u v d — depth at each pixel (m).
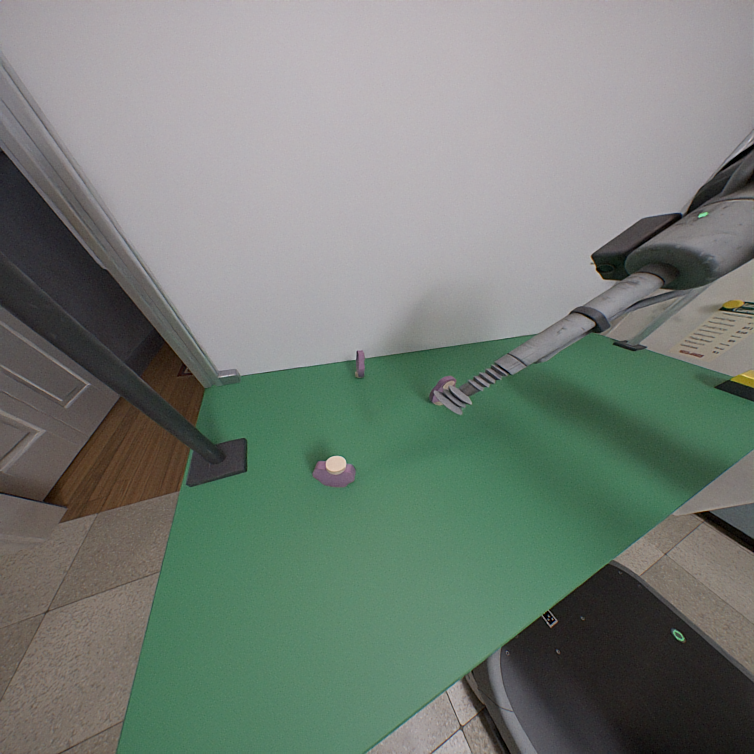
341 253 0.348
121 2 0.166
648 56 0.302
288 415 0.364
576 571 0.212
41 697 0.498
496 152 0.322
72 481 0.900
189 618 0.173
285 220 0.294
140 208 0.242
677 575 0.749
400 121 0.264
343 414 0.373
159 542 0.747
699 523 0.896
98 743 0.458
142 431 1.128
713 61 0.335
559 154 0.355
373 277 0.396
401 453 0.314
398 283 0.423
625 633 0.476
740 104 0.401
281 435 0.329
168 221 0.257
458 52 0.241
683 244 0.111
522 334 0.722
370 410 0.385
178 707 0.142
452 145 0.298
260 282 0.338
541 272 0.540
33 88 0.177
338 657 0.161
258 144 0.239
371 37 0.215
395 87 0.243
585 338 0.740
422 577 0.202
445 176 0.321
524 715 0.387
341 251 0.346
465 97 0.268
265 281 0.339
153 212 0.248
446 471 0.294
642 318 0.765
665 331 0.727
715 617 0.667
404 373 0.493
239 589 0.189
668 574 0.750
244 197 0.265
